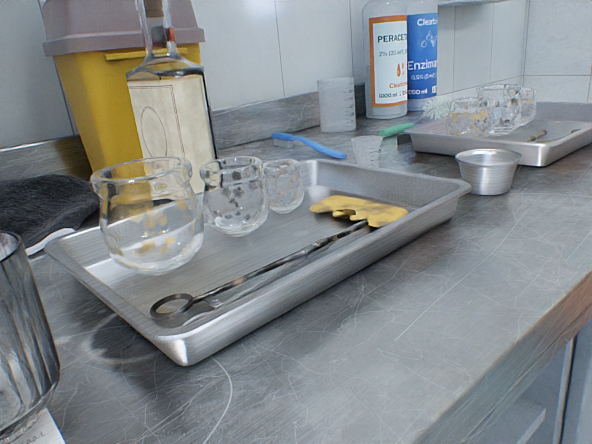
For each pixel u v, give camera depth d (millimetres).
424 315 293
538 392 553
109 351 287
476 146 612
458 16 1241
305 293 314
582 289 318
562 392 539
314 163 565
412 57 1011
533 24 1462
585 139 623
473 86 1364
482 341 264
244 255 399
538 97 1516
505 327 274
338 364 256
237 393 242
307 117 952
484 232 402
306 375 250
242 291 324
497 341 263
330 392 236
